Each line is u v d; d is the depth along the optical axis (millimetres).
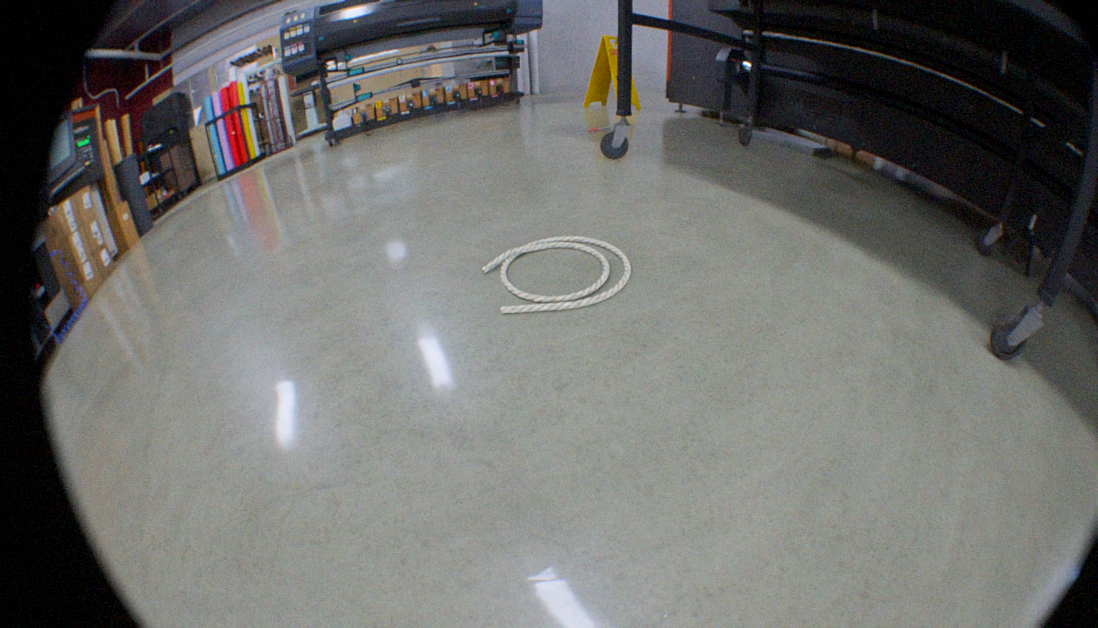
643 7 4605
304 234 730
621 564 213
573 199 799
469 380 366
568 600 189
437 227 695
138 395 228
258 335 406
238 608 97
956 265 600
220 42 2603
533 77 4297
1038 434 175
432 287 513
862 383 339
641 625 170
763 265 562
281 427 282
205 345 370
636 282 519
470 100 2836
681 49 2123
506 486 268
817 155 1506
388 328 433
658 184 895
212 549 130
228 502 184
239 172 2860
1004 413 236
